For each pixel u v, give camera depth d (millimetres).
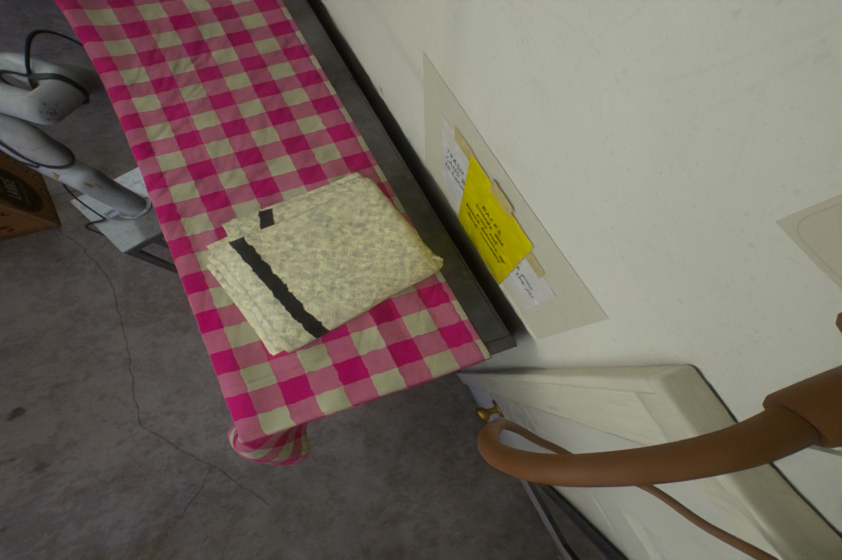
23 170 2550
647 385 265
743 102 152
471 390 2141
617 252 272
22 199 2396
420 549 2023
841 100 129
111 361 2303
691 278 221
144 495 2100
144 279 2453
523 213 379
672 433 292
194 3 734
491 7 268
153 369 2289
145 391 2252
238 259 553
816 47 130
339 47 821
